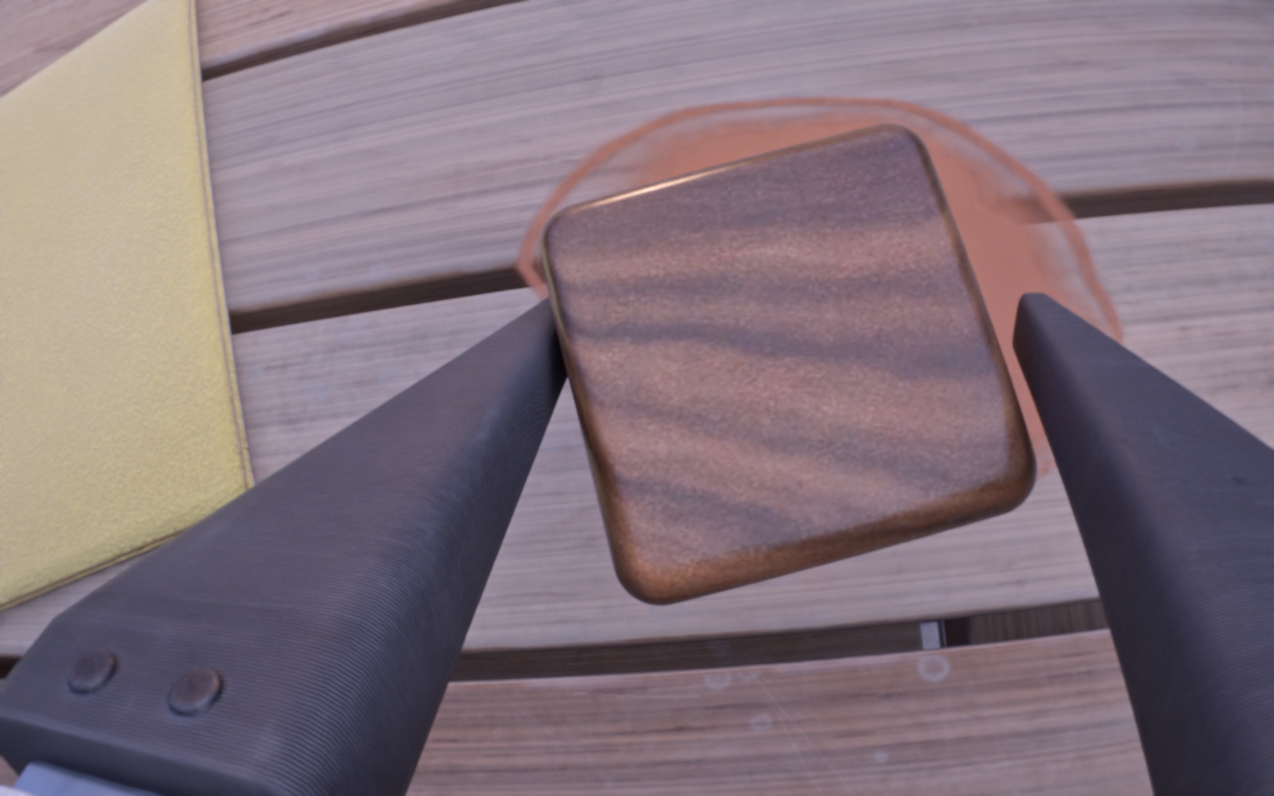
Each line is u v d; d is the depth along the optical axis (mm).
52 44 266
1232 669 53
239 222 221
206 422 198
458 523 83
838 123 193
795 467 100
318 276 210
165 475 196
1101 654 151
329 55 231
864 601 164
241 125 231
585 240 109
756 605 168
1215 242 167
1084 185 178
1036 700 152
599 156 203
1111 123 180
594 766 165
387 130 219
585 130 206
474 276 205
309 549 75
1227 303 164
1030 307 108
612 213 109
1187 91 178
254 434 201
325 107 226
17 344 222
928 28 196
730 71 203
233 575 72
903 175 105
